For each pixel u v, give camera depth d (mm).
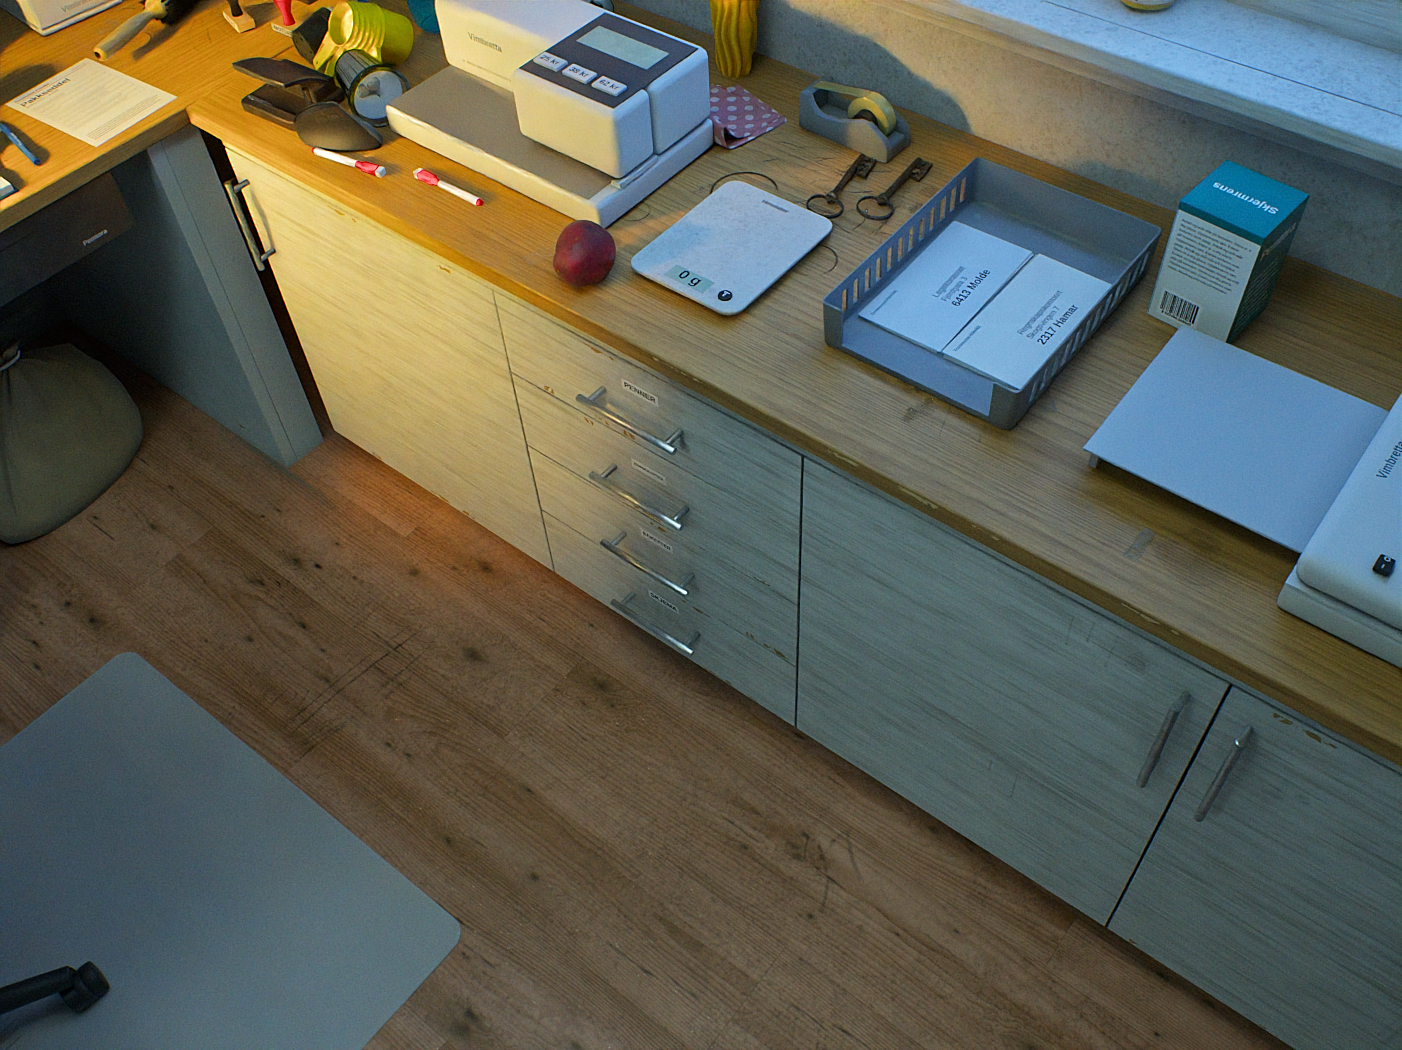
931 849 1874
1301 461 1296
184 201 1955
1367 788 1210
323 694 2082
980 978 1751
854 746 1834
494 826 1921
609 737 2012
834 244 1606
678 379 1490
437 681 2090
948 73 1711
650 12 1984
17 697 2098
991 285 1533
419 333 1869
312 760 2004
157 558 2276
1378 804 1215
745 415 1450
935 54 1705
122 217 1872
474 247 1627
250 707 2070
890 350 1473
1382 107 1387
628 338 1508
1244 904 1464
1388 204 1448
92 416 2289
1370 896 1311
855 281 1559
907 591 1491
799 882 1848
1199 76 1438
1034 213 1602
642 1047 1708
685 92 1633
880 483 1371
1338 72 1433
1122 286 1477
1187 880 1508
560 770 1978
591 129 1579
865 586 1542
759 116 1784
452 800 1951
